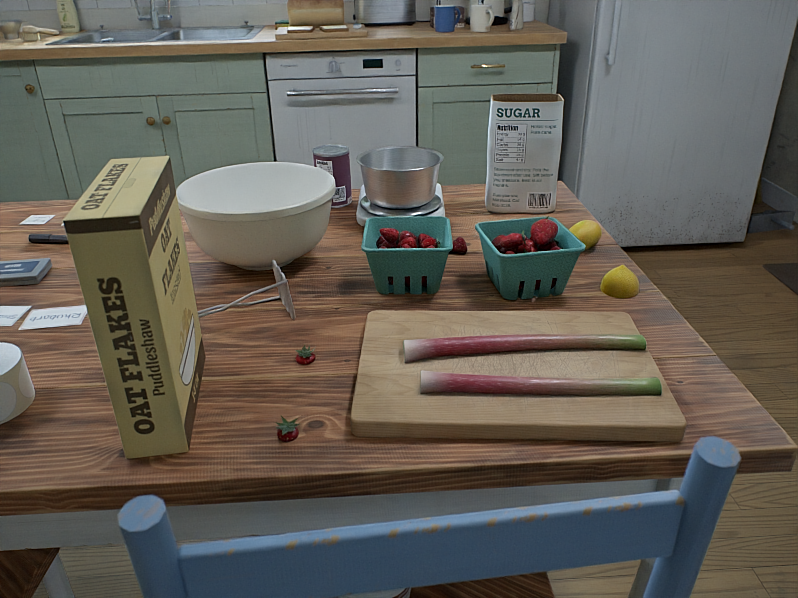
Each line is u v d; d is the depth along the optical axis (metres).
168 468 0.696
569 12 2.827
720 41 2.542
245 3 3.066
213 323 0.963
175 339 0.701
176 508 0.779
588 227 1.138
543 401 0.748
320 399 0.796
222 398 0.802
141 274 0.618
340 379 0.832
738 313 2.471
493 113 1.249
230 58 2.630
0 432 0.754
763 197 3.494
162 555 0.414
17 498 0.677
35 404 0.799
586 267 1.101
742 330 2.364
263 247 1.034
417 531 0.445
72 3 2.957
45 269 1.119
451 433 0.723
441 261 0.986
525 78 2.729
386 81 2.706
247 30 2.991
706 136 2.711
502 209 1.320
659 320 0.944
